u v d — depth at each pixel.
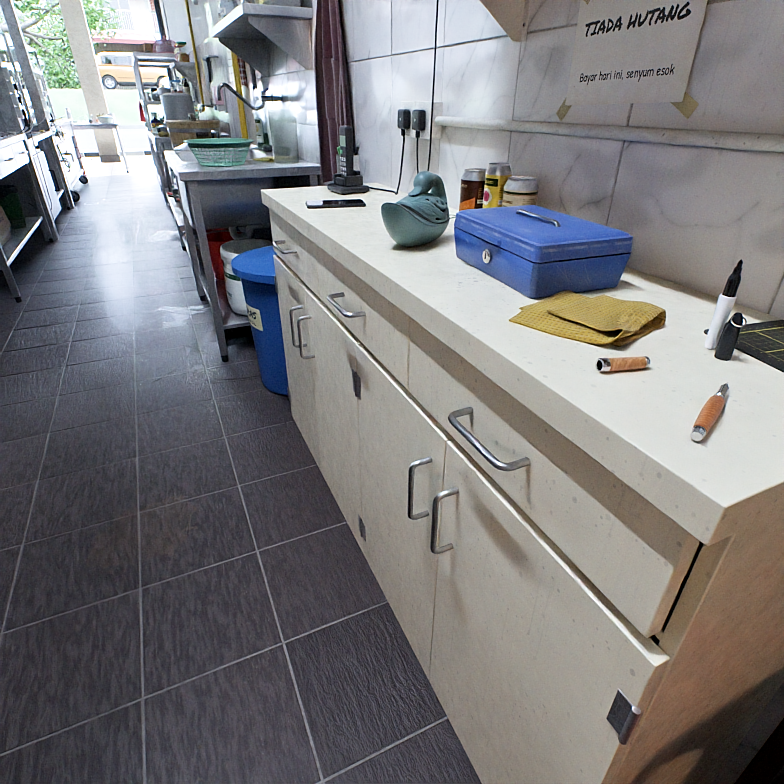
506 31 0.939
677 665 0.476
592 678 0.545
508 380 0.549
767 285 0.656
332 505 1.549
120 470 1.690
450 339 0.649
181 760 0.949
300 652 1.135
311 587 1.287
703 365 0.529
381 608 1.235
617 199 0.839
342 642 1.157
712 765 0.822
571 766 0.622
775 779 0.806
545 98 0.937
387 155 1.588
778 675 0.706
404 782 0.920
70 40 8.906
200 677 1.085
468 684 0.875
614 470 0.432
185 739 0.980
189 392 2.143
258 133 2.778
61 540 1.421
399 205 0.864
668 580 0.421
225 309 2.528
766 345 0.567
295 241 1.346
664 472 0.384
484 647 0.783
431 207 0.920
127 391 2.148
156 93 6.075
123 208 5.761
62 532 1.447
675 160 0.734
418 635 1.078
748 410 0.452
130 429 1.901
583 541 0.511
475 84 1.117
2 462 1.724
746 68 0.626
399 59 1.397
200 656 1.126
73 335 2.655
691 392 0.479
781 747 0.760
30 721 1.007
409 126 1.342
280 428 1.911
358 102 1.706
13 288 3.033
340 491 1.477
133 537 1.432
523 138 1.012
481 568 0.735
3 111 3.907
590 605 0.522
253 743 0.974
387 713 1.024
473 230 0.804
